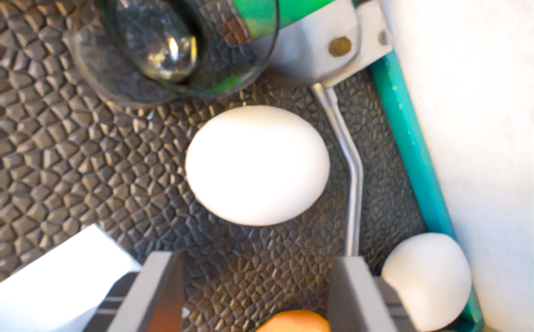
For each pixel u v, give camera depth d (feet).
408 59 0.902
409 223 1.058
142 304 0.240
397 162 1.008
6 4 0.513
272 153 0.537
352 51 0.638
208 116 0.690
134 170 0.623
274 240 0.795
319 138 0.615
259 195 0.541
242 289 0.759
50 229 0.560
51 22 0.542
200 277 0.704
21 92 0.528
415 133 0.959
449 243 0.907
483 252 1.091
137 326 0.221
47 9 0.539
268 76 0.690
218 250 0.722
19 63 0.525
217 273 0.724
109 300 0.264
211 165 0.537
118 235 0.615
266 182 0.536
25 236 0.543
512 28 0.700
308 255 0.852
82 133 0.575
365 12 0.672
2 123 0.519
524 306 1.097
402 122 0.953
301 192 0.570
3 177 0.523
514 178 0.877
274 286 0.804
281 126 0.562
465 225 1.081
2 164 0.522
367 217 0.956
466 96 0.846
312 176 0.577
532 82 0.729
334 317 0.305
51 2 0.541
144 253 0.642
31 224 0.546
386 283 0.295
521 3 0.668
